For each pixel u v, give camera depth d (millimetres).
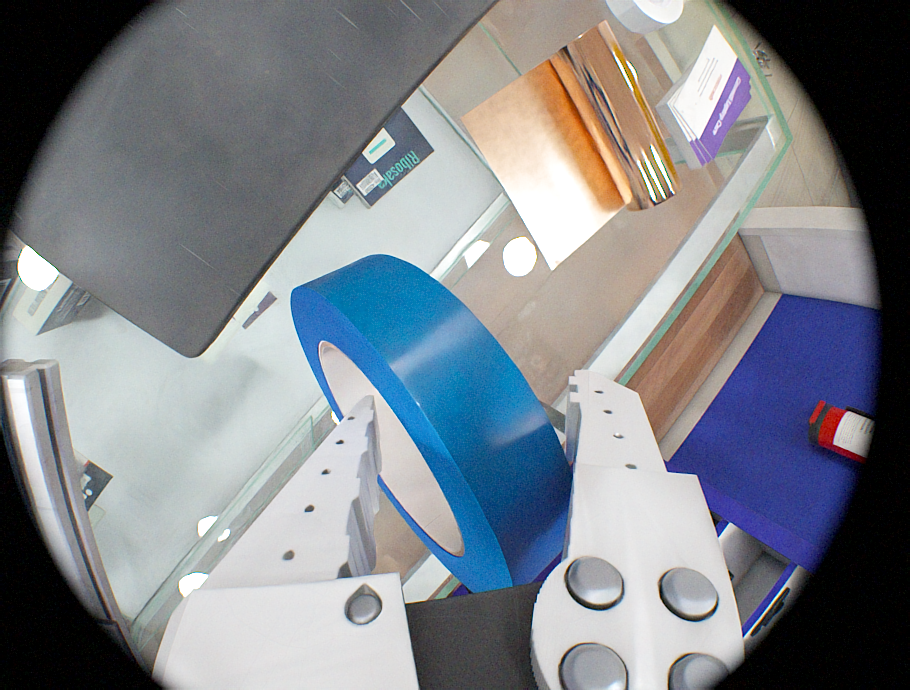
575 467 55
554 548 93
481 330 86
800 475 1166
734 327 1699
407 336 82
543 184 217
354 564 59
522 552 82
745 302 1693
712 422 1549
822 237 1258
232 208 144
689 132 233
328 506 65
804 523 1060
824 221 1230
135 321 140
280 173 147
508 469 78
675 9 203
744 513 938
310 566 54
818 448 1168
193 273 144
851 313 1325
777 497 1184
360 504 69
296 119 145
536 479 81
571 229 229
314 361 151
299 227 164
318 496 68
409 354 80
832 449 1056
